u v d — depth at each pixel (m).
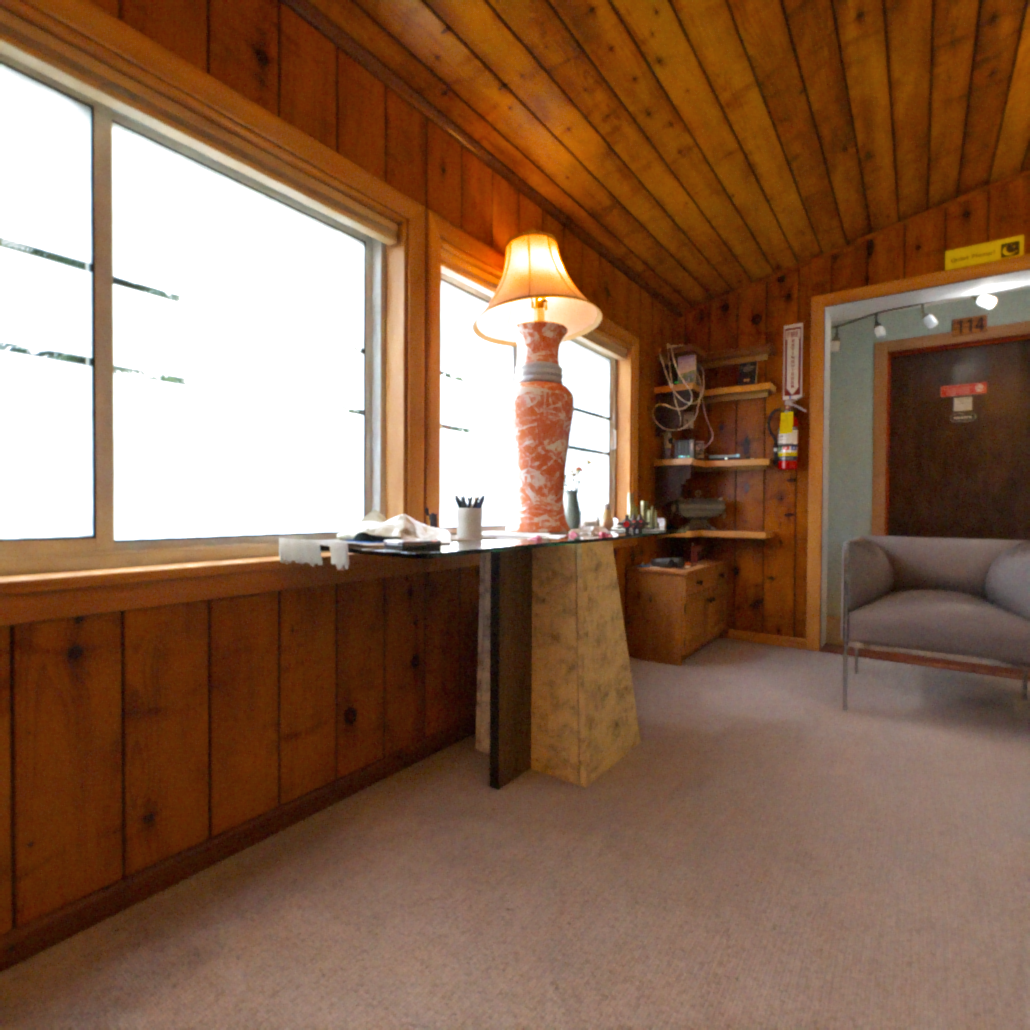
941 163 2.605
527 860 1.342
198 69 1.265
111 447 1.238
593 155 2.201
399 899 1.207
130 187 1.295
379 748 1.739
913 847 1.403
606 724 1.810
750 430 3.556
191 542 1.411
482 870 1.305
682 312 3.795
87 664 1.124
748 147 2.294
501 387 2.451
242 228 1.510
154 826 1.227
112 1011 0.936
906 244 3.063
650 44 1.758
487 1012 0.938
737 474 3.605
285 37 1.453
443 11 1.557
